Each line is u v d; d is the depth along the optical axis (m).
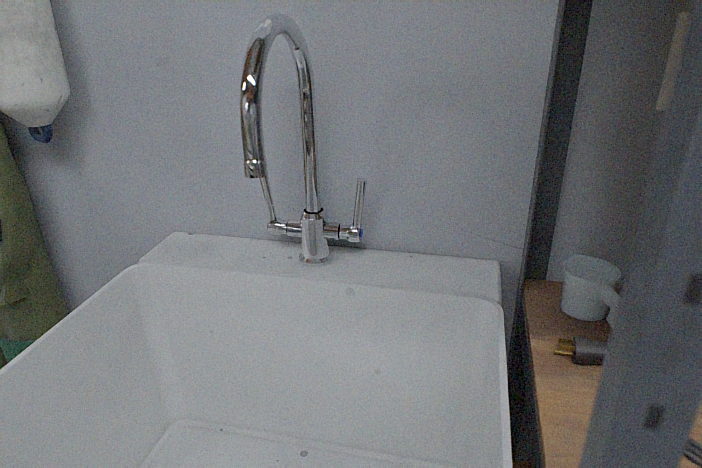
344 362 0.793
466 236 0.794
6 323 0.971
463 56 0.684
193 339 0.848
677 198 0.213
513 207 0.757
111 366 0.760
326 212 0.779
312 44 0.723
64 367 0.673
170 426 0.908
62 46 0.815
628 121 0.672
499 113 0.705
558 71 0.617
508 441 0.481
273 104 0.775
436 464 0.825
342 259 0.805
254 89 0.515
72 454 0.690
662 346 0.244
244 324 0.811
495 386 0.583
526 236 0.704
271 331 0.804
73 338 0.686
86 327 0.709
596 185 0.716
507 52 0.670
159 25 0.763
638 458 0.275
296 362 0.815
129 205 0.920
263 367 0.835
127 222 0.937
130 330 0.800
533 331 0.630
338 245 0.855
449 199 0.775
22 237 0.882
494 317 0.682
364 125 0.756
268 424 0.881
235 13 0.730
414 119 0.735
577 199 0.731
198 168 0.853
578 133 0.692
